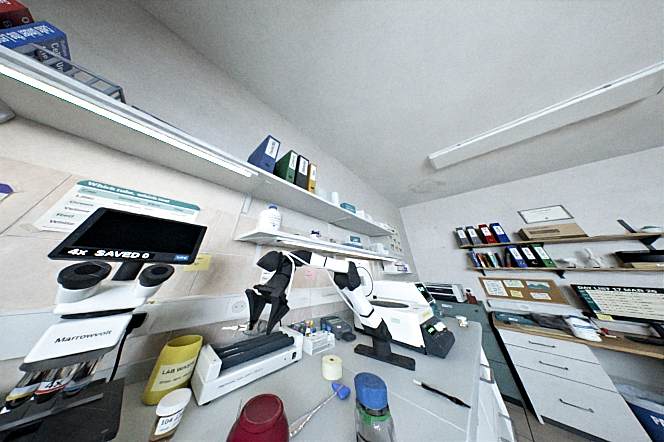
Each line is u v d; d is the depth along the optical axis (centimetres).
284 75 103.1
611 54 89.0
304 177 82.7
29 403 20.2
